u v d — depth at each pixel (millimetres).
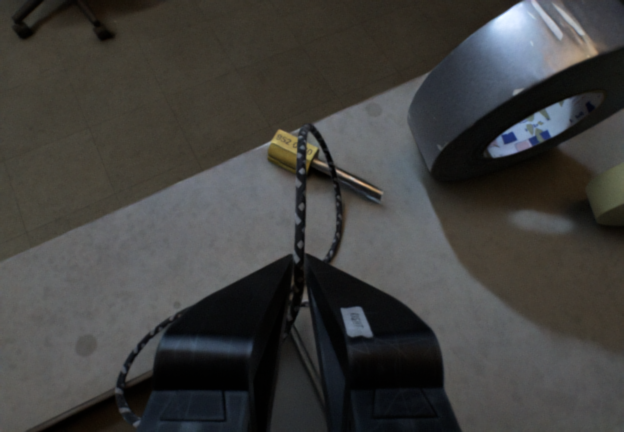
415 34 1526
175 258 240
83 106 1302
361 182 251
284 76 1403
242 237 248
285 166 262
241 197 258
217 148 1276
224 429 61
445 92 187
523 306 243
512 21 162
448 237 257
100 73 1357
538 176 279
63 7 1458
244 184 261
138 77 1361
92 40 1409
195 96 1346
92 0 1481
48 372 212
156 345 220
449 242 256
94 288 230
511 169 280
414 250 252
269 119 1331
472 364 228
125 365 192
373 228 256
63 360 214
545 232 263
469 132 184
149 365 216
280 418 207
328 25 1511
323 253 247
